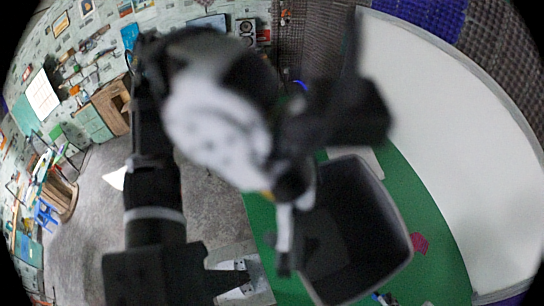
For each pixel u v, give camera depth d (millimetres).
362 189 368
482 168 319
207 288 183
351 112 70
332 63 1891
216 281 283
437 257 425
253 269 724
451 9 374
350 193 420
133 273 101
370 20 633
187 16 1412
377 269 264
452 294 295
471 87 300
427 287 359
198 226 1285
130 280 98
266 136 74
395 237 270
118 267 102
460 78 335
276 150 113
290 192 128
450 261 395
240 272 580
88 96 1313
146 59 76
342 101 58
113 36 1058
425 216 546
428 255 440
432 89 485
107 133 1773
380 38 637
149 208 170
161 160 202
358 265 382
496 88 181
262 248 503
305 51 2316
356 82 61
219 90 58
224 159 85
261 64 83
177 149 1787
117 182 1467
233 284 417
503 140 206
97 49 1017
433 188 590
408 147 710
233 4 1518
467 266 339
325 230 532
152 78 88
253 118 66
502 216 203
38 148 909
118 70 1426
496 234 218
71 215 1049
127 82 1533
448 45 307
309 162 135
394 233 274
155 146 194
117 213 1244
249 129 72
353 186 399
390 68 665
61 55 606
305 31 2103
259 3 1611
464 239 394
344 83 55
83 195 1277
